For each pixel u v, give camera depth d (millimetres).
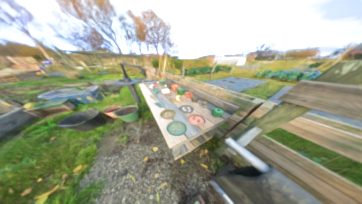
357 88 177
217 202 618
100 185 708
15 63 7640
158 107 728
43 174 780
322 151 917
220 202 618
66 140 1109
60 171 795
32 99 1867
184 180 732
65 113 1633
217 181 462
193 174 770
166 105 758
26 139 1117
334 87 197
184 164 845
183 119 576
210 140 1088
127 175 767
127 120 1363
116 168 819
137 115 1447
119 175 768
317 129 350
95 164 851
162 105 752
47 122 1395
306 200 168
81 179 745
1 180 733
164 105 739
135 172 788
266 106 475
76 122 1269
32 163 833
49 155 900
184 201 623
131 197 643
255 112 530
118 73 6102
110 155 932
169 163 855
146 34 20280
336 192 370
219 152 777
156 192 667
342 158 833
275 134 1138
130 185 706
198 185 702
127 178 748
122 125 1364
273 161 549
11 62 7512
